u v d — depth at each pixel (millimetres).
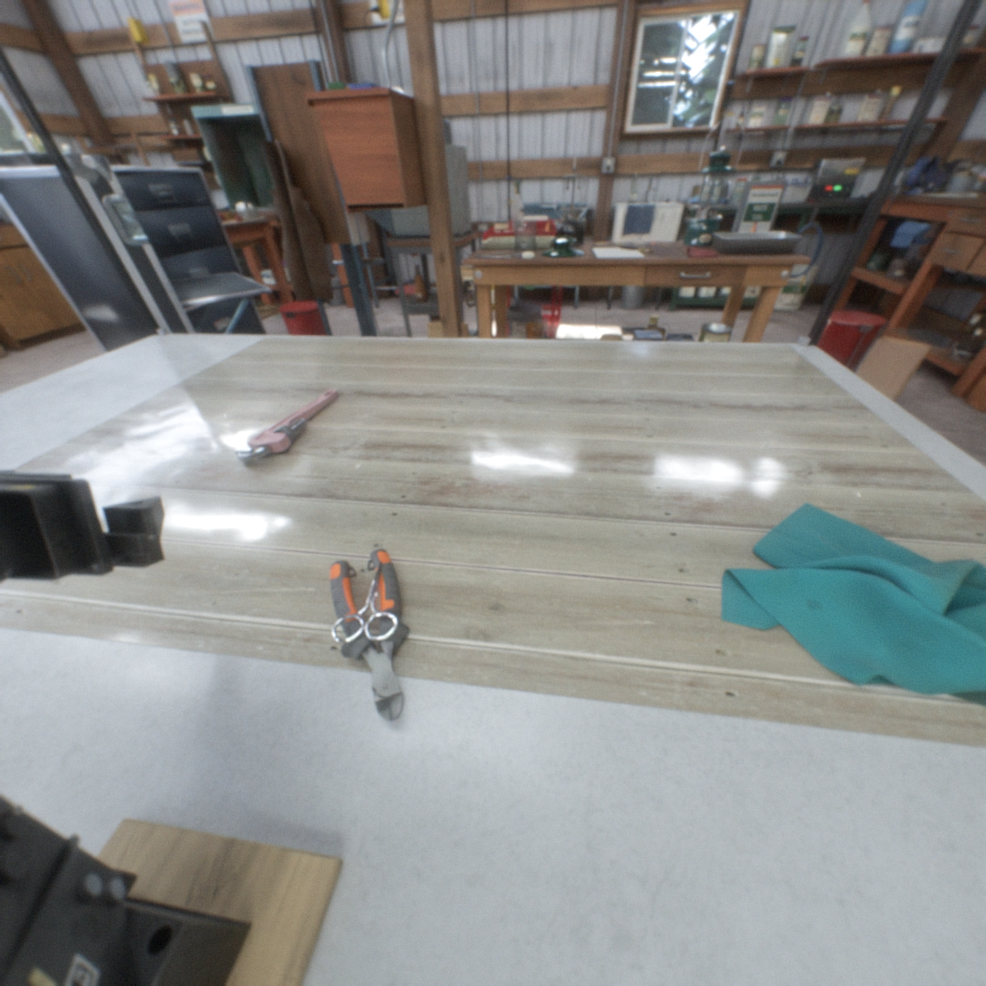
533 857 260
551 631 388
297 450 666
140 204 1673
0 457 675
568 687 345
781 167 3640
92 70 4034
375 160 1540
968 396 2337
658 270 1759
